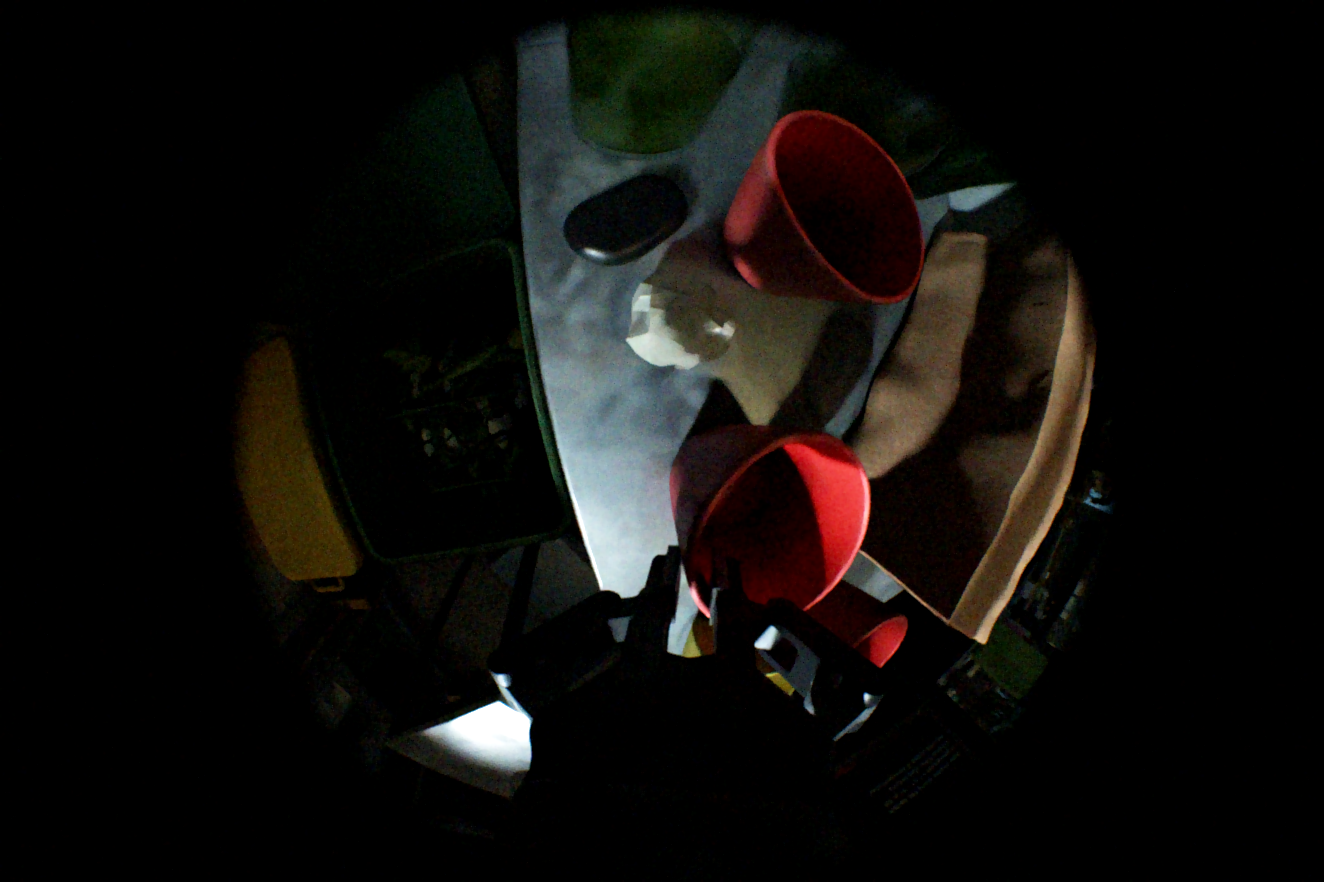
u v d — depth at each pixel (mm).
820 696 72
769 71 137
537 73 108
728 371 211
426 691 1068
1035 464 101
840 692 72
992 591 135
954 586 117
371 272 291
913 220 113
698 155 160
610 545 225
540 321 174
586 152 144
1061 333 87
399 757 735
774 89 146
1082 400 127
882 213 127
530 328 404
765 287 180
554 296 172
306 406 314
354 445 414
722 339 176
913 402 198
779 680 220
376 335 477
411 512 575
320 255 188
